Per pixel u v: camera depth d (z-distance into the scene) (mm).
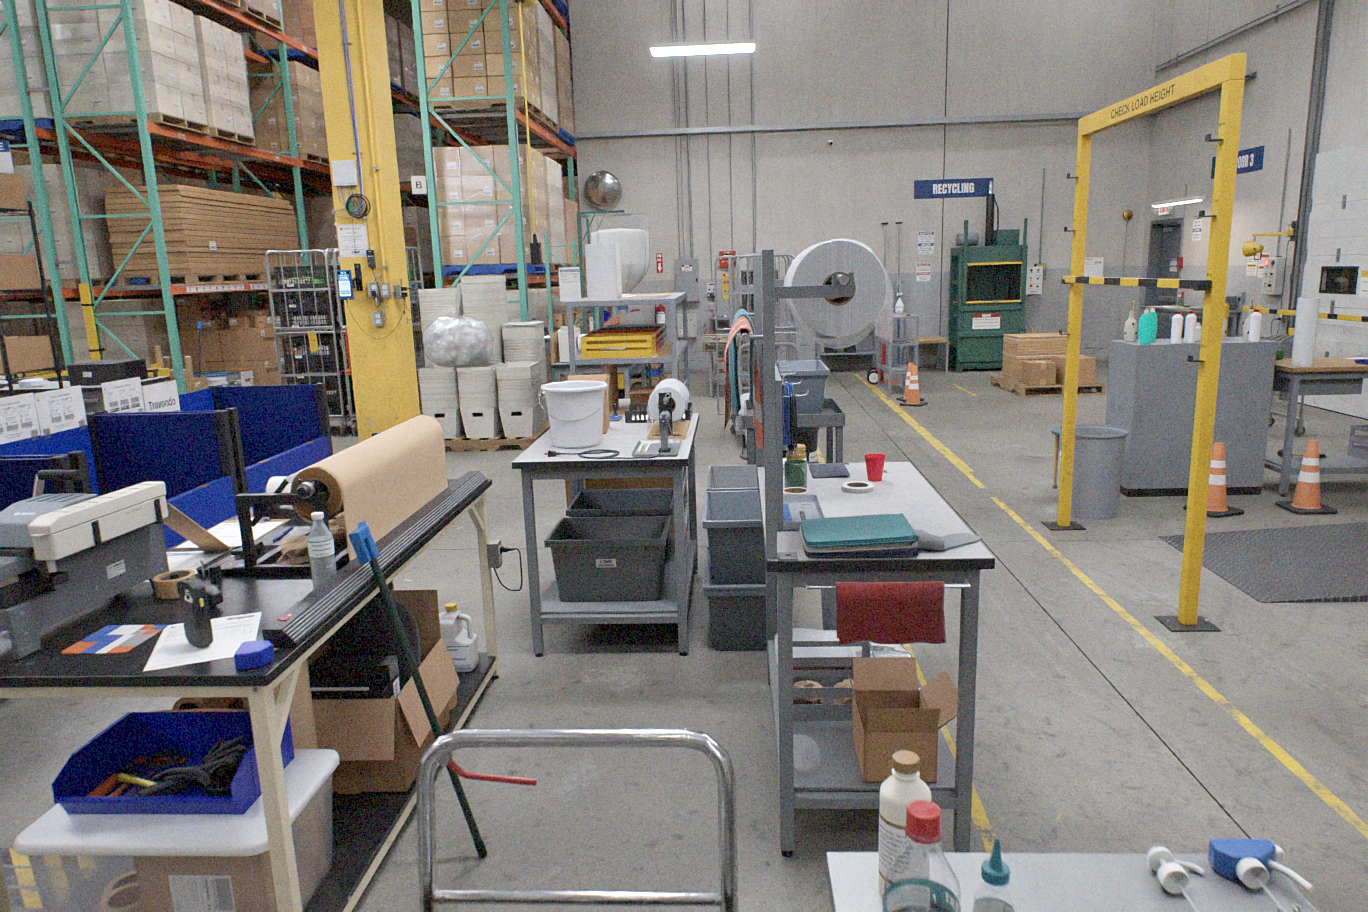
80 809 2183
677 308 14507
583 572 4100
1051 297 14172
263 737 1986
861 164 13917
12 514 2146
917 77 13623
